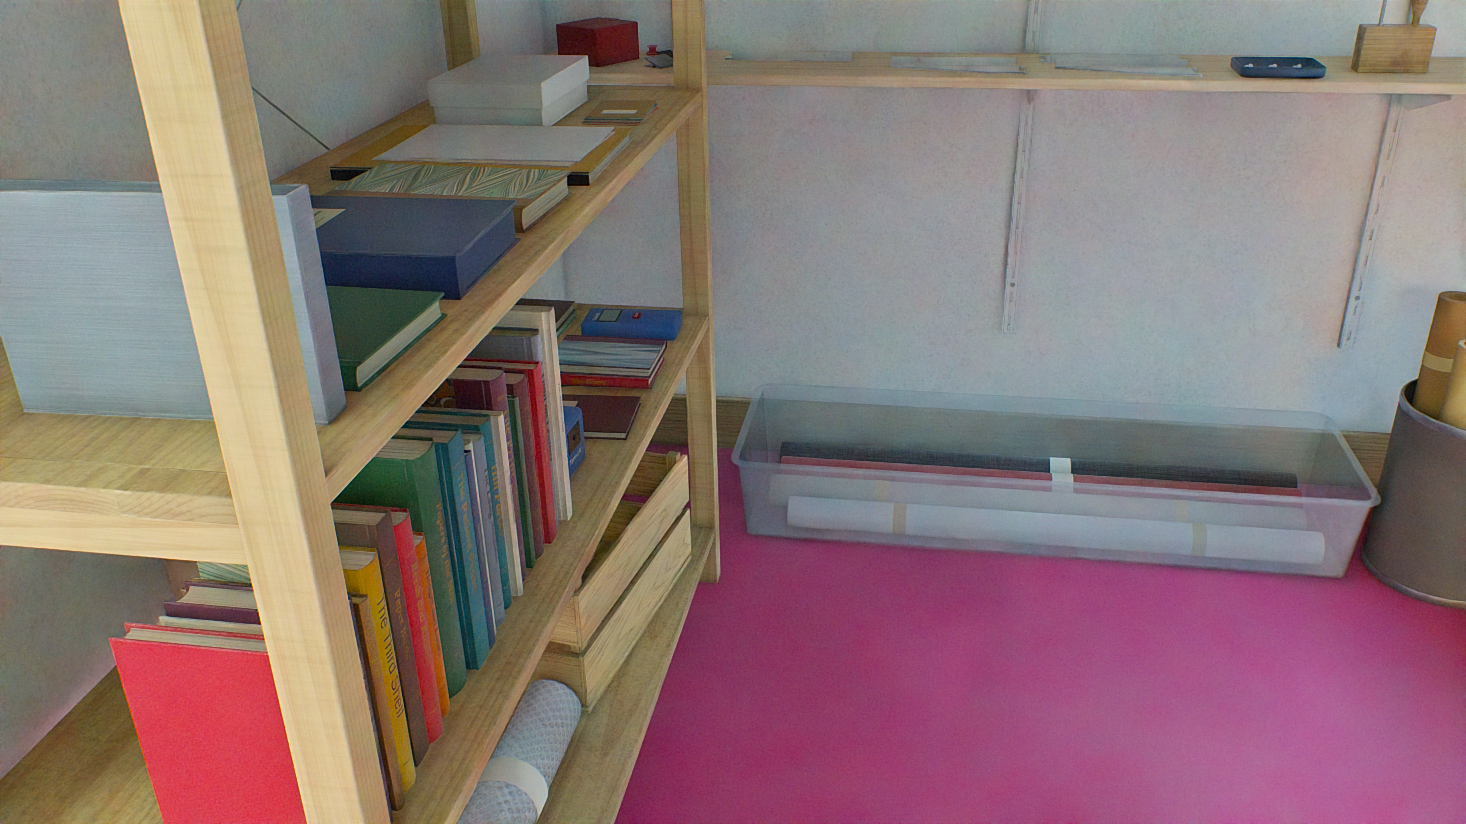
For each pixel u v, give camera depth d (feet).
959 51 7.391
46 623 3.651
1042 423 8.298
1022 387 8.272
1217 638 6.663
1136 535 7.333
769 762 5.854
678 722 6.128
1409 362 7.749
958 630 6.775
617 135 4.905
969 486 7.903
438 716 3.498
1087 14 7.177
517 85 5.157
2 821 3.249
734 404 8.637
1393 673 6.363
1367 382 7.851
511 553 4.079
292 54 4.830
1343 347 7.726
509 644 3.909
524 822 4.734
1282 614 6.850
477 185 4.130
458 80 5.225
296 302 2.554
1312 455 8.069
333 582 2.508
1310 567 7.270
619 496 4.834
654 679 5.816
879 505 7.623
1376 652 6.525
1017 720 6.091
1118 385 8.148
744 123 7.808
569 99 5.545
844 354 8.389
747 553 7.533
